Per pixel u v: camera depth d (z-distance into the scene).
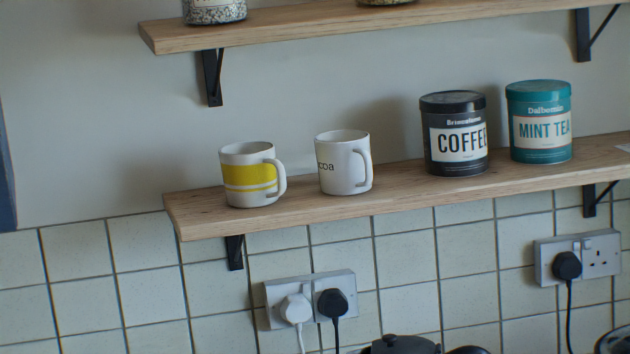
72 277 2.013
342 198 1.894
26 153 1.949
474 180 1.930
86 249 2.004
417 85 2.057
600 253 2.175
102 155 1.976
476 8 1.821
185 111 1.985
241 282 2.079
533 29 2.074
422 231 2.124
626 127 2.162
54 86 1.929
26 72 1.913
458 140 1.931
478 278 2.172
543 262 2.156
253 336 2.111
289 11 1.887
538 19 2.071
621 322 2.263
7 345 2.025
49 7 1.893
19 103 1.924
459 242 2.145
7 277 1.989
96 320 2.042
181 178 2.015
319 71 2.015
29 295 2.006
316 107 2.030
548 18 2.074
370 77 2.036
